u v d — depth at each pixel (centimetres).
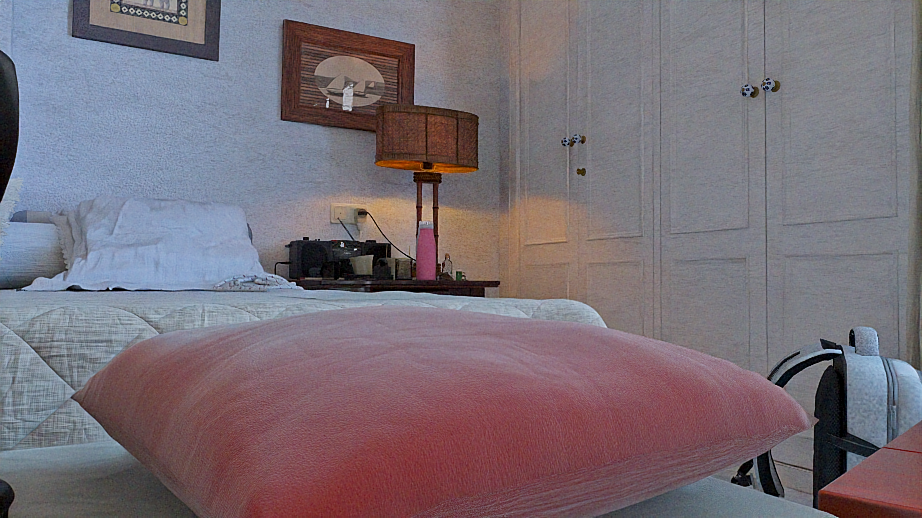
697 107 223.8
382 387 25.2
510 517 24.6
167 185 257.0
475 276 321.0
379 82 298.1
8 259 197.4
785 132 195.3
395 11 304.2
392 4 303.6
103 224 198.2
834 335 182.0
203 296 123.3
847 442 119.8
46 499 36.1
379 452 21.7
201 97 263.6
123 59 250.8
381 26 300.8
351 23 294.0
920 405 116.4
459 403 24.7
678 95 231.0
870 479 39.8
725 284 212.8
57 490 37.6
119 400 34.9
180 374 31.8
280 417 23.9
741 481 135.9
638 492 29.2
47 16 239.5
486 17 327.3
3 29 226.8
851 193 178.8
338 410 23.9
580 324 37.5
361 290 244.9
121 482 39.2
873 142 174.1
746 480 133.4
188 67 261.6
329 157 287.9
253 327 35.3
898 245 168.3
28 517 33.4
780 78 197.5
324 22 288.2
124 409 33.8
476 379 26.4
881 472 41.3
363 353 28.6
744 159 207.2
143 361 35.6
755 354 203.0
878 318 172.2
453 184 316.4
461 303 75.7
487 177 325.5
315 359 28.1
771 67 200.2
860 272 176.3
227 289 180.0
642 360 32.9
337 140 289.8
